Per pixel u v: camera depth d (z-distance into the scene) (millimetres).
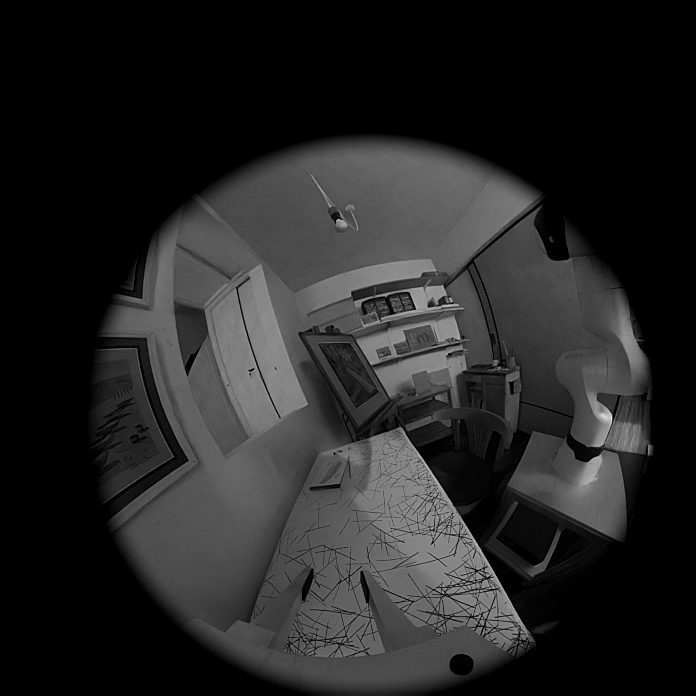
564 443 187
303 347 1283
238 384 1003
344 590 154
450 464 693
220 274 470
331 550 251
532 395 840
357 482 478
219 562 126
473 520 666
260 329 890
